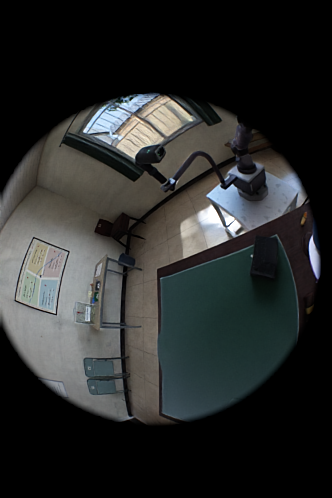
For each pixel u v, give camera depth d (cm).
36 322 83.4
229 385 16.2
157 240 202.7
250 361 17.3
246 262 33.3
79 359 106.0
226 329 30.6
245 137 12.5
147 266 200.2
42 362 54.0
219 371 23.3
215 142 92.5
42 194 130.8
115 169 140.7
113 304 198.3
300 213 13.8
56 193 159.3
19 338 43.7
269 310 21.2
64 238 164.0
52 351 80.4
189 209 167.1
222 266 40.7
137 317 176.8
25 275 92.1
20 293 76.8
